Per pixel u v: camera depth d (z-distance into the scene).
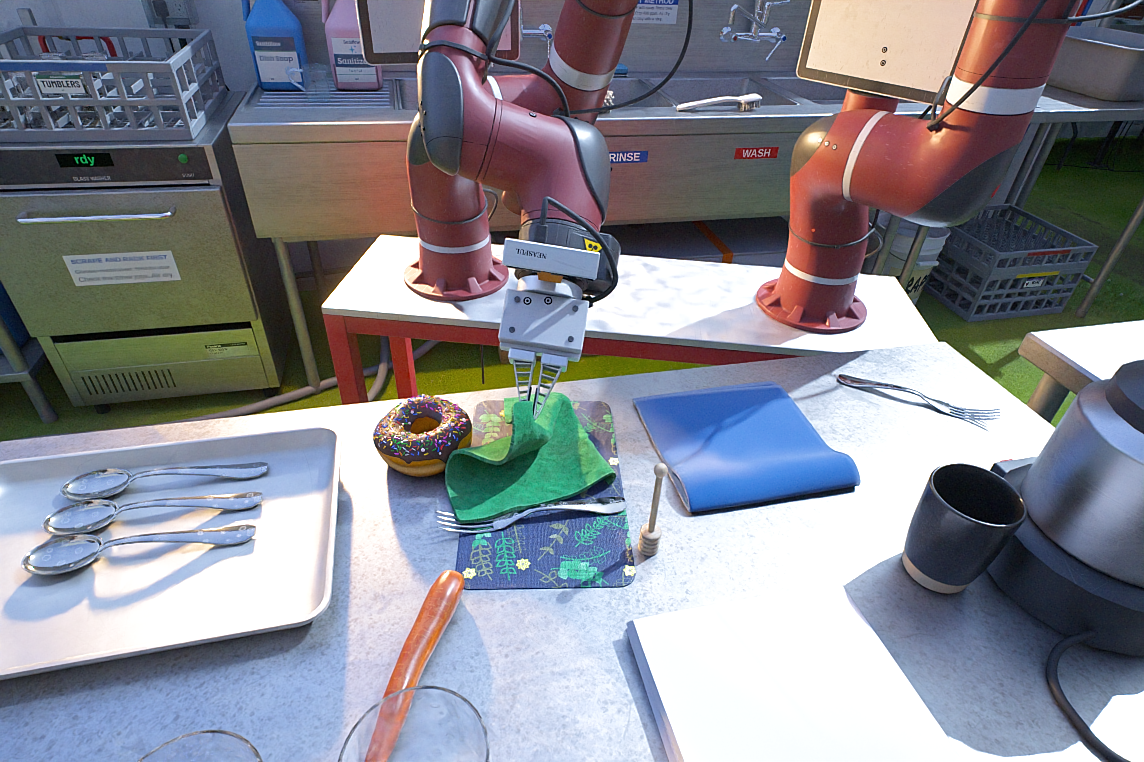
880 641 0.541
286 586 0.573
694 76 2.447
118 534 0.610
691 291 1.311
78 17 2.072
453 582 0.555
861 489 0.707
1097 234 3.771
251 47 1.926
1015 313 2.905
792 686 0.504
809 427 0.776
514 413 0.632
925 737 0.478
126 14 2.098
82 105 1.616
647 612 0.571
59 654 0.514
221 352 2.047
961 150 0.874
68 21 2.072
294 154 1.752
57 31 1.904
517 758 0.469
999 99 0.823
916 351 0.941
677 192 2.085
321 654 0.526
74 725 0.474
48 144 1.632
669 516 0.662
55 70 1.563
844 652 0.529
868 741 0.473
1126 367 0.536
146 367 2.018
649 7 2.341
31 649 0.517
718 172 2.078
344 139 1.756
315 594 0.567
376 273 1.310
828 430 0.786
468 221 1.186
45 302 1.807
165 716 0.482
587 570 0.602
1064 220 3.931
